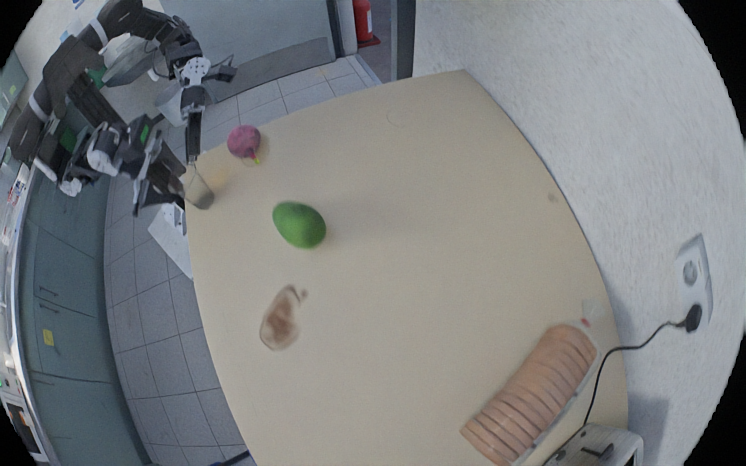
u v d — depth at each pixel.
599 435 0.233
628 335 0.342
